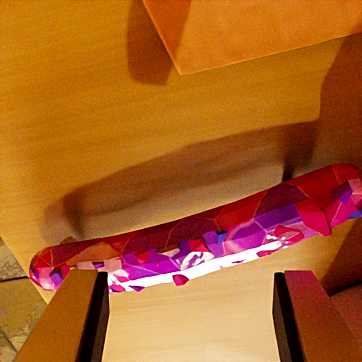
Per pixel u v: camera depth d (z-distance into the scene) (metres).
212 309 0.201
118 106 0.161
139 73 0.154
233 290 0.194
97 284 0.143
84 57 0.154
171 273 0.165
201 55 0.146
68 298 0.136
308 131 0.157
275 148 0.161
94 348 0.127
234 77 0.151
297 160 0.163
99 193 0.179
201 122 0.160
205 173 0.169
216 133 0.161
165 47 0.149
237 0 0.137
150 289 0.199
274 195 0.157
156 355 0.219
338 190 0.152
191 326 0.207
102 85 0.158
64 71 0.157
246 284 0.192
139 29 0.147
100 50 0.152
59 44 0.153
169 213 0.180
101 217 0.184
